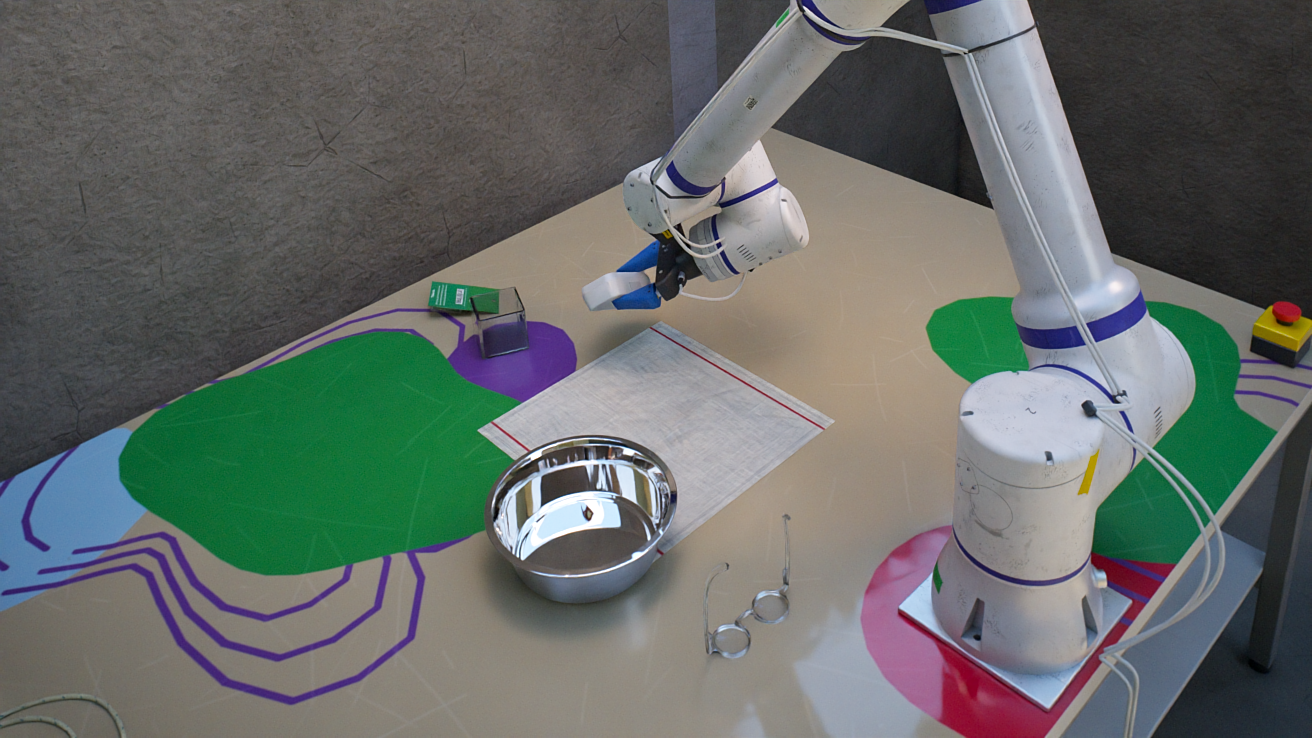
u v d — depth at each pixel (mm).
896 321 1965
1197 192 3139
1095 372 1364
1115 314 1367
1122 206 3315
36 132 1676
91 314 1796
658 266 1845
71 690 1358
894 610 1410
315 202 2035
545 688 1331
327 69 1991
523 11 2271
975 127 1409
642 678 1338
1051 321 1383
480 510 1599
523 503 1561
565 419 1767
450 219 2261
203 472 1695
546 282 2128
